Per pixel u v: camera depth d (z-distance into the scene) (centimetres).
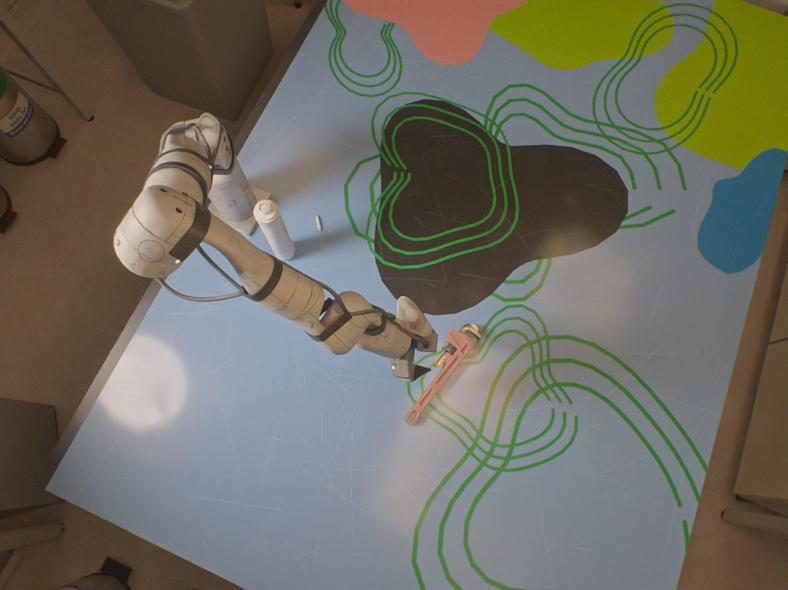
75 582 176.1
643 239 138.0
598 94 149.7
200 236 71.6
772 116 148.6
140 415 124.1
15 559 173.2
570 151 144.7
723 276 135.6
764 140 146.5
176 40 192.5
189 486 120.1
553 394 126.9
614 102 149.1
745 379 211.7
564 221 139.0
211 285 132.9
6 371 208.4
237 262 76.4
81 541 192.3
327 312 89.6
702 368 129.1
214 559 116.1
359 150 143.8
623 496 120.9
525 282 134.3
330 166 142.4
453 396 126.4
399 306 104.5
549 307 132.7
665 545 118.2
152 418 124.0
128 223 70.4
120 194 229.5
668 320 132.2
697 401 126.9
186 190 85.6
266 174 141.5
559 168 143.2
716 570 192.7
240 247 76.3
